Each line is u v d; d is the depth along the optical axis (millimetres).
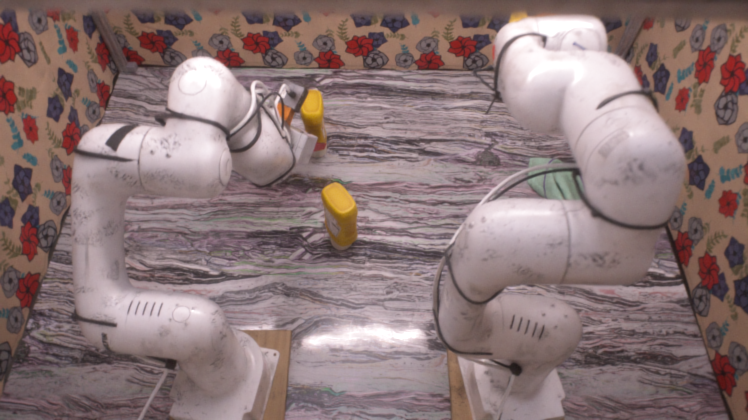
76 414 852
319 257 1013
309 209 1071
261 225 1048
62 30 1036
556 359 659
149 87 1244
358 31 1199
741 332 844
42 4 169
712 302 920
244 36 1216
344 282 986
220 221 1051
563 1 169
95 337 637
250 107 684
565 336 639
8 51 881
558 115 526
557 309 649
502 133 1188
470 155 1153
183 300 650
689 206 995
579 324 650
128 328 631
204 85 603
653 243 466
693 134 974
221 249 1018
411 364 907
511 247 475
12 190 896
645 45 1158
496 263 482
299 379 889
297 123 1192
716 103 909
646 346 931
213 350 658
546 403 791
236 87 641
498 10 171
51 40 1002
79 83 1099
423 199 1089
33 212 953
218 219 1054
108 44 1198
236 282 982
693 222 985
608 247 466
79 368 891
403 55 1254
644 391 889
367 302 966
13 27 888
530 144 1173
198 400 783
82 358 901
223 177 617
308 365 902
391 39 1220
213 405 780
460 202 1087
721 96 896
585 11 172
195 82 603
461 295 537
